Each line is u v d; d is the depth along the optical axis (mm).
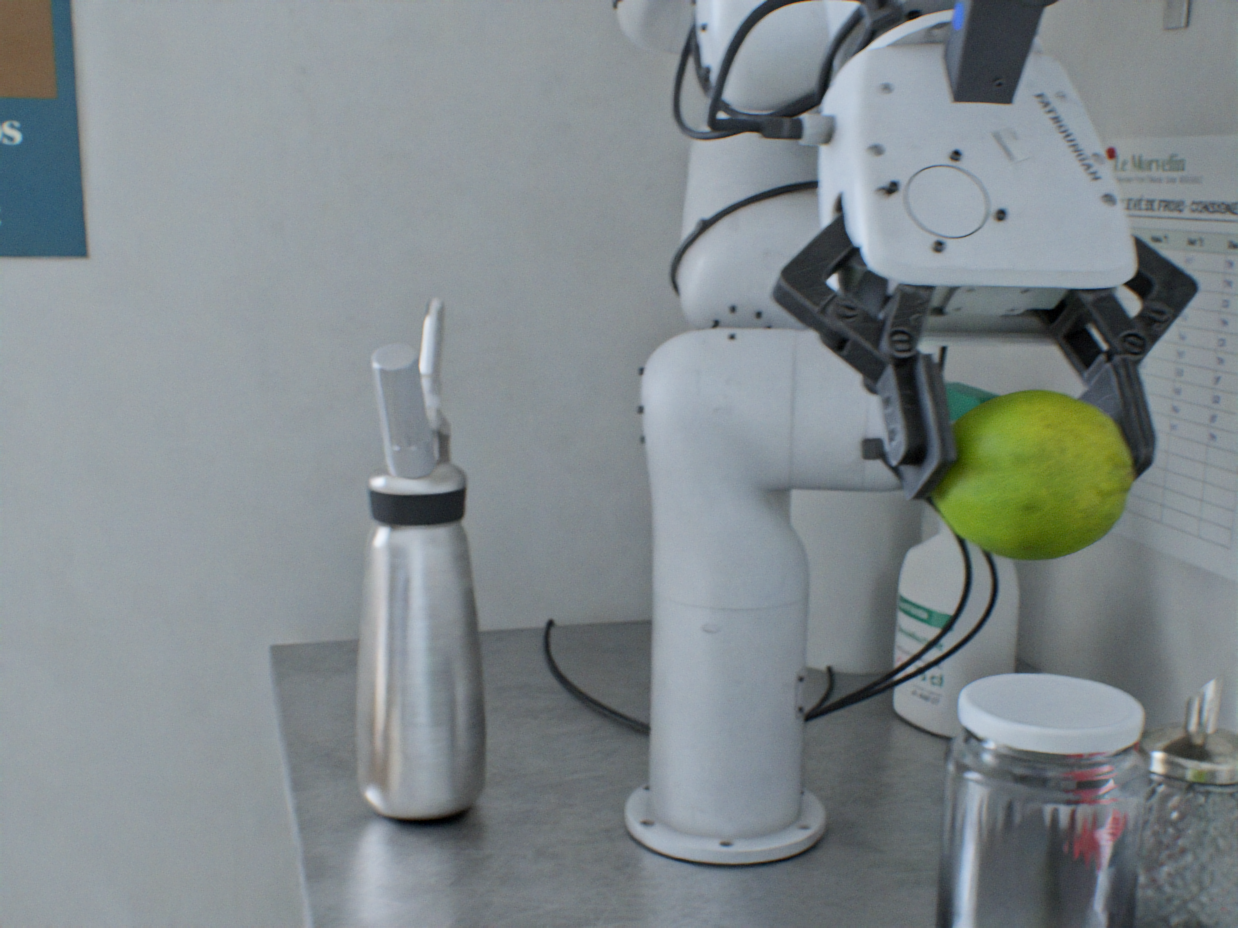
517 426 1396
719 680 911
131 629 1344
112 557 1326
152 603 1344
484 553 1414
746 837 934
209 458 1330
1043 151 543
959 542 948
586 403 1409
